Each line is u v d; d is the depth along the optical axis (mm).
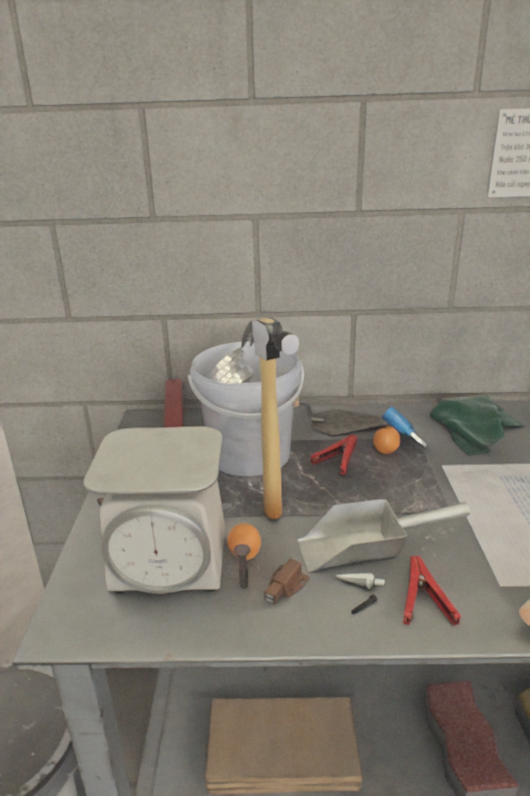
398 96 1054
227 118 1072
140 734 1470
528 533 898
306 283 1207
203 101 1059
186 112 1068
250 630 750
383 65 1032
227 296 1221
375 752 1227
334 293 1216
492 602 779
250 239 1168
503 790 1111
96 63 1034
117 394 1324
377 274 1198
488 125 1073
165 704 1343
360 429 1182
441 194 1128
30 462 1408
